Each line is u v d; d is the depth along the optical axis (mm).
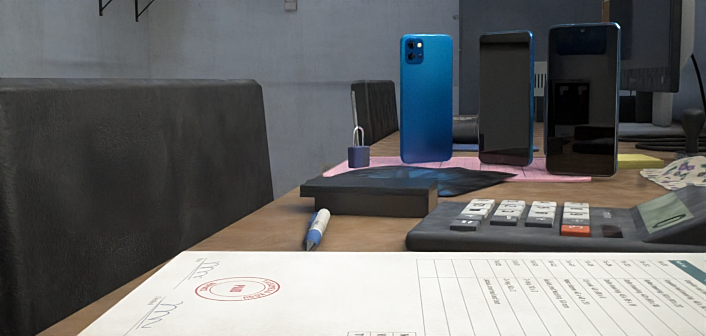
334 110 3762
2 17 2724
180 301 277
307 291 289
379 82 1492
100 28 3416
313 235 475
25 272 333
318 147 3797
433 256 344
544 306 266
